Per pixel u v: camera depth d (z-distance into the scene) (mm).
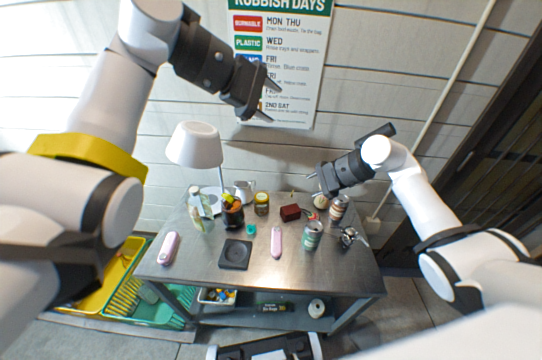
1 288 95
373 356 56
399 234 1114
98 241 155
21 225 122
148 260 589
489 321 62
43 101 686
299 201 855
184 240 658
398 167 431
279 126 717
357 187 903
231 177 900
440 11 476
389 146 361
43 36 544
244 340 1038
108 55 198
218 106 682
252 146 785
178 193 989
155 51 250
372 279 586
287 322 945
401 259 1351
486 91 596
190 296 1062
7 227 115
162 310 1053
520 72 540
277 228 687
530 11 450
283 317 962
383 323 1139
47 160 163
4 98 679
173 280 555
